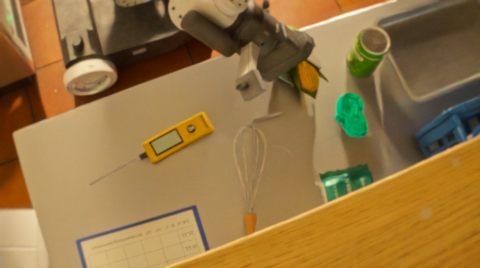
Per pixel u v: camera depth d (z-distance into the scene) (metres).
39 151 0.897
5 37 1.464
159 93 0.938
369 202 0.330
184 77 0.949
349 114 0.891
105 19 1.783
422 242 0.324
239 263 0.316
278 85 0.952
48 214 0.866
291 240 0.321
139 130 0.916
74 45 1.669
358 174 0.887
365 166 0.900
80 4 1.773
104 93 1.882
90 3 1.790
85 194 0.879
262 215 0.883
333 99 0.949
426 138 0.879
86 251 0.847
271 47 0.798
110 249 0.850
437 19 1.010
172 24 1.786
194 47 1.949
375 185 0.334
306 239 0.322
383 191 0.332
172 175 0.896
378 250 0.321
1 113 1.843
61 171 0.889
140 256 0.849
